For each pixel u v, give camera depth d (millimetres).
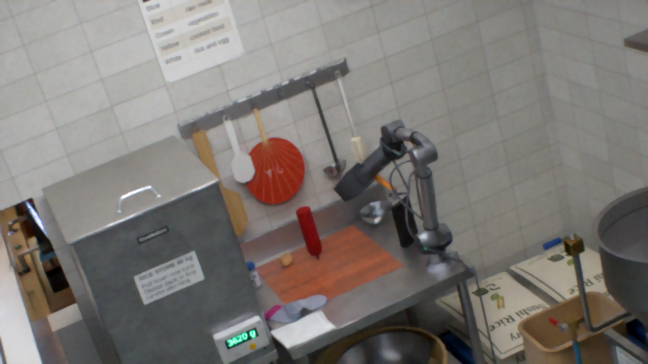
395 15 3742
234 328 3257
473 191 4119
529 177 4192
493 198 4165
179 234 3107
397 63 3811
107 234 3027
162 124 3578
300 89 3705
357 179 3456
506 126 4070
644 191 3162
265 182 3747
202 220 3117
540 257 4180
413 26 3782
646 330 3812
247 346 3280
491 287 4064
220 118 3637
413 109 3900
